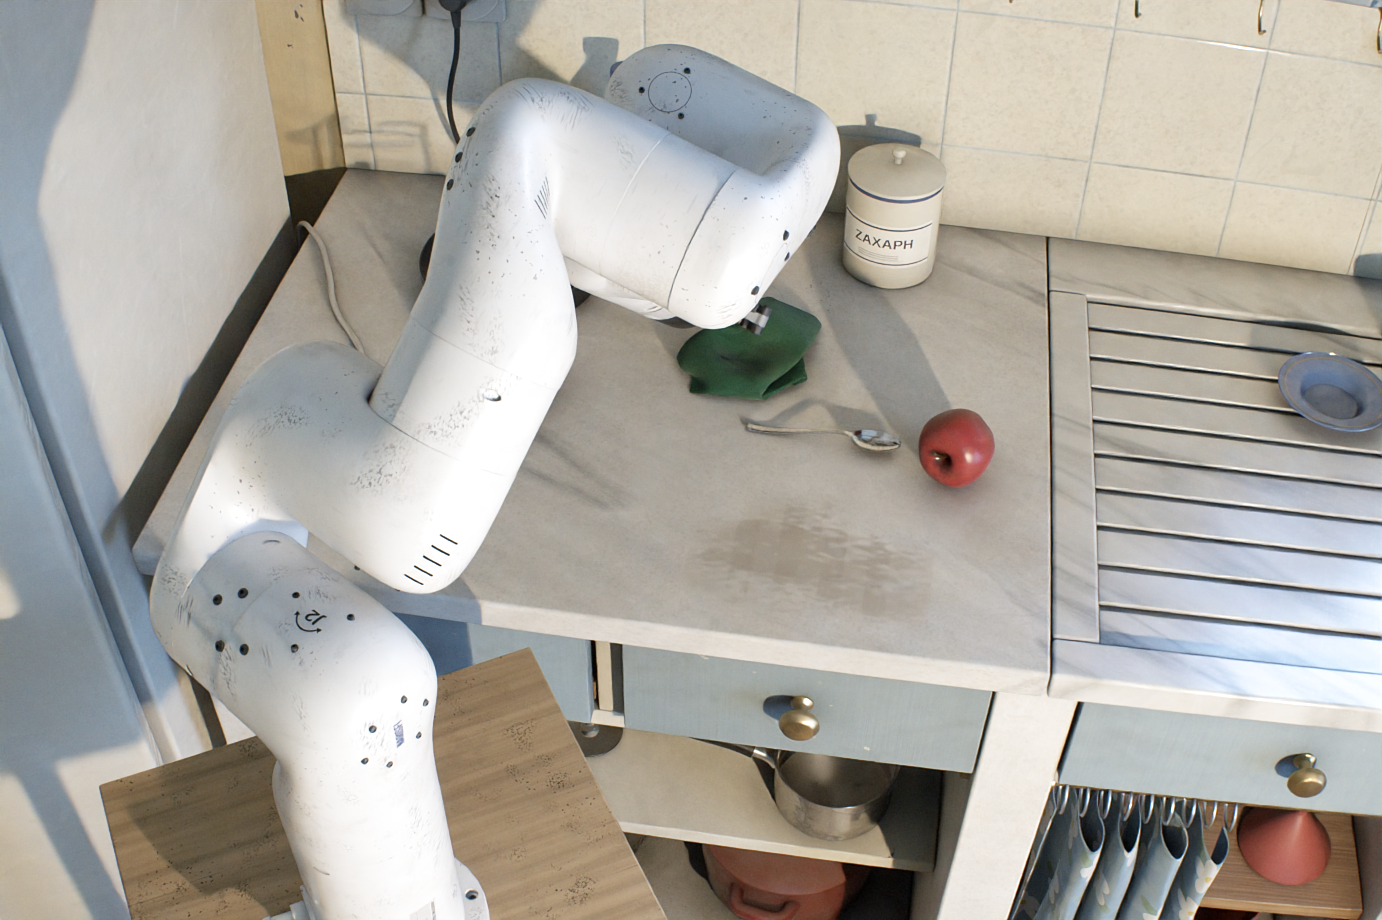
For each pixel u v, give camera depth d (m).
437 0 1.539
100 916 1.582
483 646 1.335
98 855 1.513
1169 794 1.321
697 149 0.810
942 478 1.327
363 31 1.590
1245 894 1.605
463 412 0.755
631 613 1.247
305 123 1.692
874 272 1.543
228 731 1.511
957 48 1.492
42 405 1.208
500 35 1.568
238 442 0.805
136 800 1.068
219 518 0.818
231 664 0.786
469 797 1.076
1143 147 1.527
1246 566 1.290
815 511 1.329
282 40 1.622
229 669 0.787
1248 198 1.543
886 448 1.381
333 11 1.578
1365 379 1.444
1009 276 1.571
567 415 1.417
